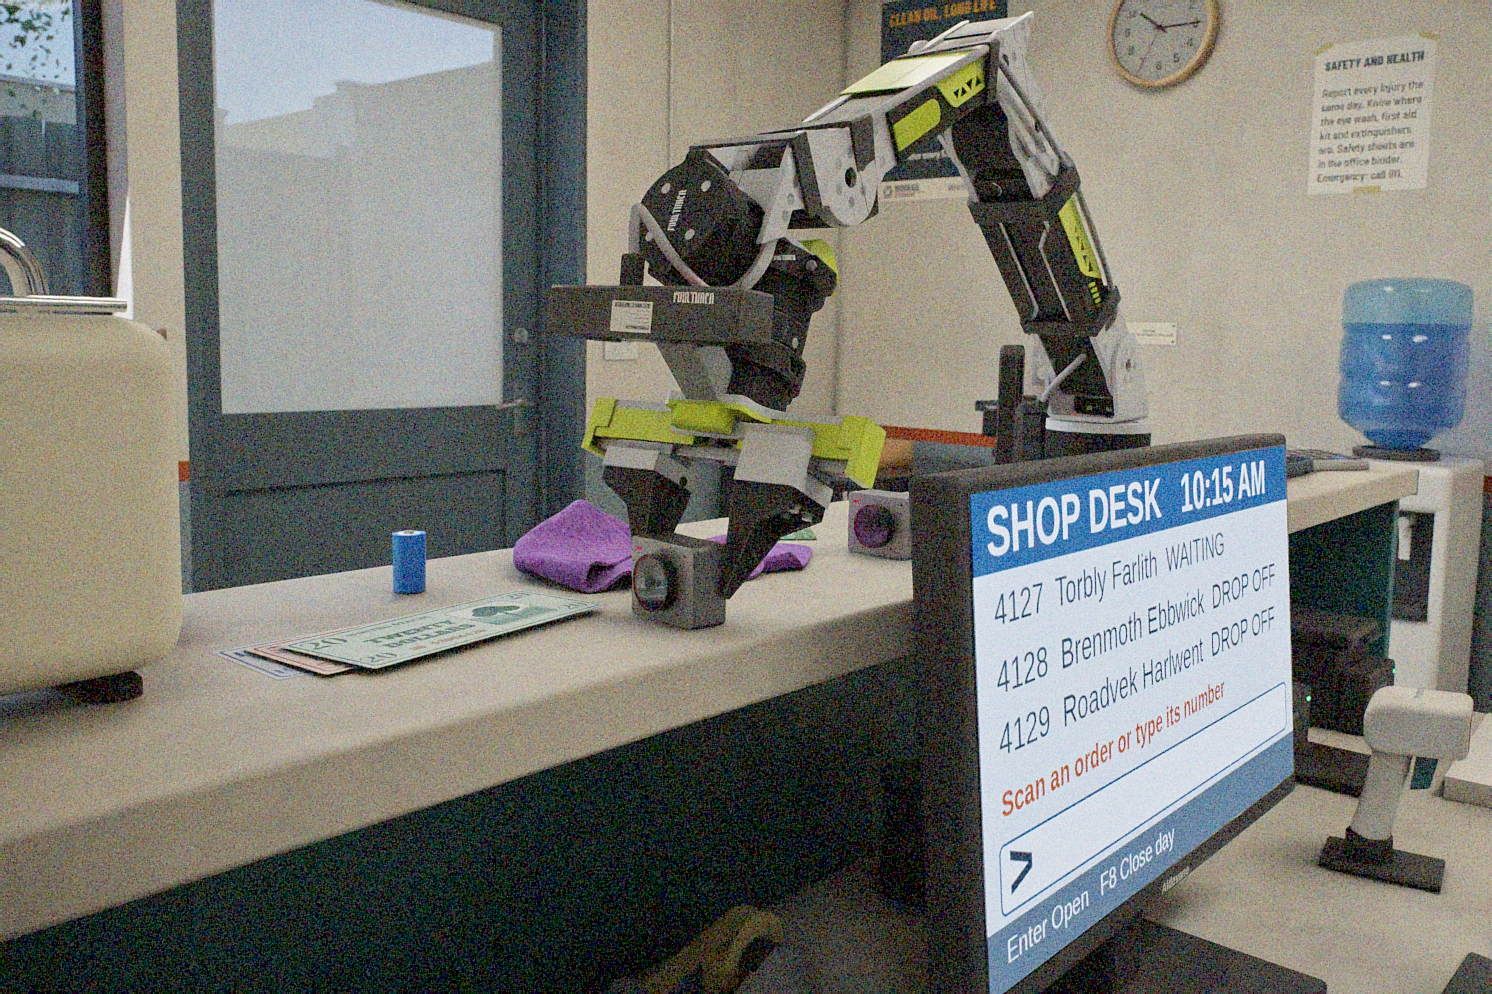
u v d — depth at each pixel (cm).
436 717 48.3
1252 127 309.8
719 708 60.3
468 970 77.1
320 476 283.3
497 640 60.3
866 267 391.0
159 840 40.0
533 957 81.1
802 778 101.5
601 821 84.7
